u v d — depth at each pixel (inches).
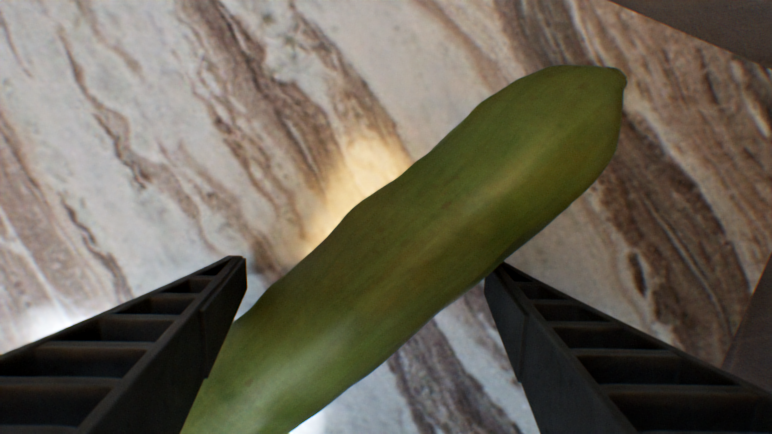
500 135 4.92
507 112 4.99
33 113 6.41
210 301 4.77
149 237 6.50
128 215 6.49
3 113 6.41
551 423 4.05
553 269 6.60
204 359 4.69
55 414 3.32
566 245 6.58
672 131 6.54
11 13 6.36
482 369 6.64
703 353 6.67
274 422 5.44
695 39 6.49
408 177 5.27
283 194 6.50
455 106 6.48
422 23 6.43
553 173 4.82
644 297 6.63
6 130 6.42
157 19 6.38
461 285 5.18
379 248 5.13
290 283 5.50
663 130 6.54
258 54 6.42
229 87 6.43
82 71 6.40
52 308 6.53
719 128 6.54
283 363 5.25
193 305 4.57
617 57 6.49
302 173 6.49
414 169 5.29
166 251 6.51
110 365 3.80
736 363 6.78
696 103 6.53
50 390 3.27
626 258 6.60
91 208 6.48
